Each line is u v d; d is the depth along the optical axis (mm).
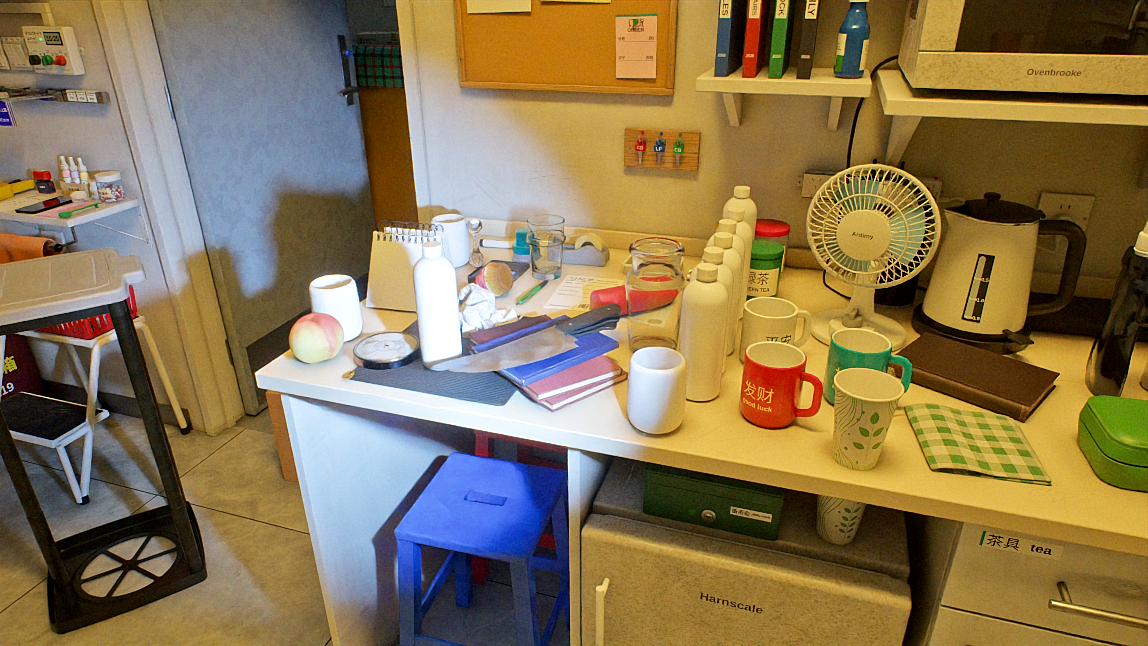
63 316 1460
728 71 1271
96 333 2098
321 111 2633
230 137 2246
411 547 1340
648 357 997
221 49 2168
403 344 1189
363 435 1422
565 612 1651
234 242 2318
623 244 1652
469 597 1734
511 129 1640
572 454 1053
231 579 1834
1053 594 878
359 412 1398
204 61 2116
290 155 2510
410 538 1326
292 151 2517
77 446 2370
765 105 1445
